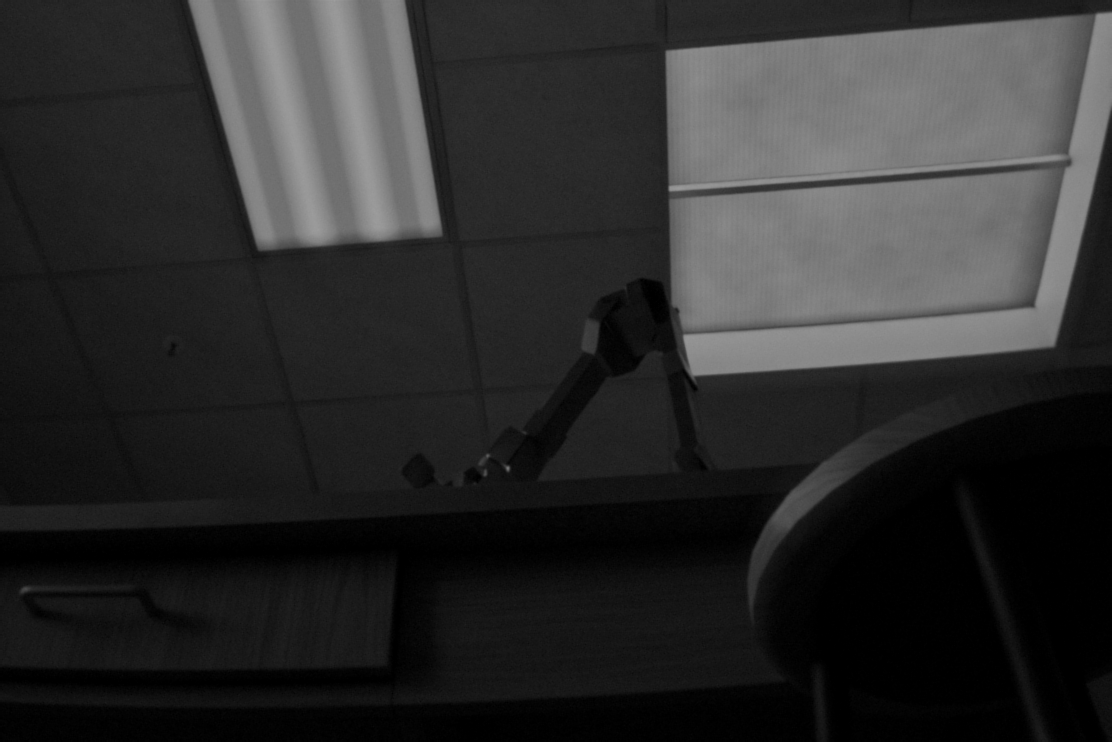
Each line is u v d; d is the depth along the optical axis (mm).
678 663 896
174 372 3562
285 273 3332
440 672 912
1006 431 550
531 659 914
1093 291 3330
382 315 3417
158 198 3188
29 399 3643
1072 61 3116
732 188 3330
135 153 3105
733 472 972
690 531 986
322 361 3526
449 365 3528
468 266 3308
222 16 2871
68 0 2848
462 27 2873
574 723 1168
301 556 1000
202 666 917
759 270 3543
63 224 3246
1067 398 545
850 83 3166
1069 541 591
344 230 3246
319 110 3023
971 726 1147
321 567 988
